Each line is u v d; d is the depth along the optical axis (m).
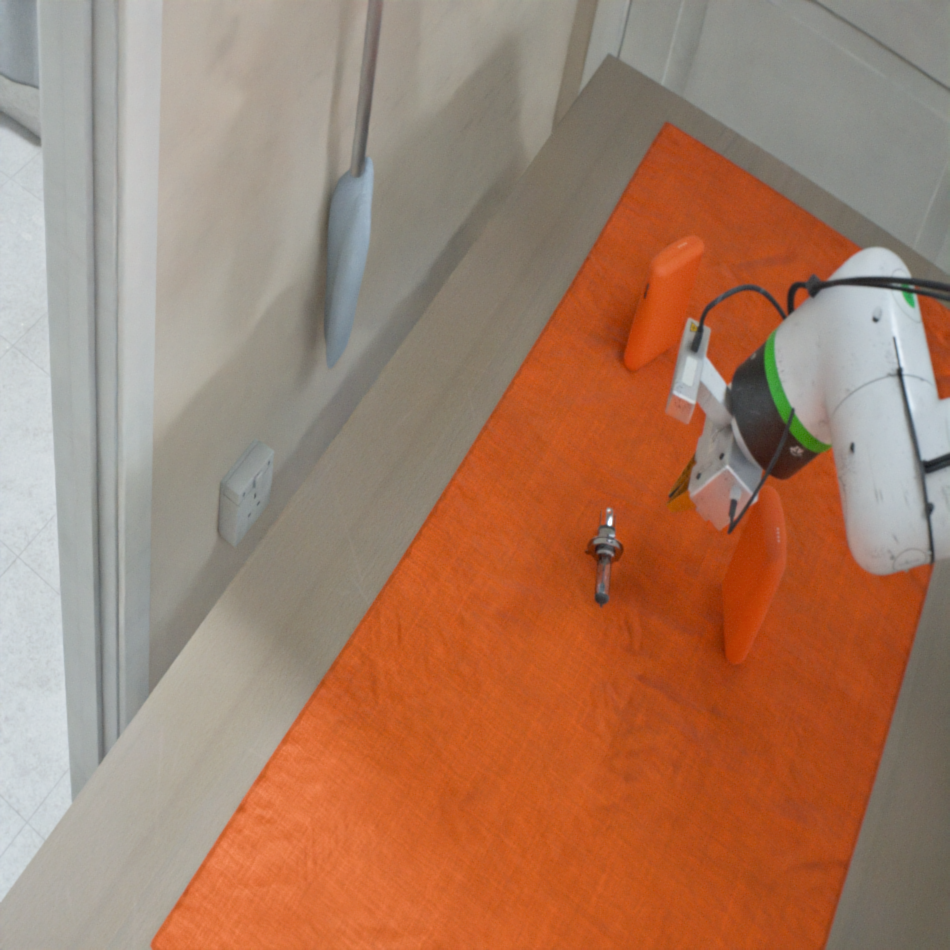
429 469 1.501
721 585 1.437
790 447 1.153
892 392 1.017
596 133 1.875
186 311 1.524
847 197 2.183
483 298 1.662
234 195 1.510
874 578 1.458
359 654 1.359
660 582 1.434
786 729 1.338
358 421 1.534
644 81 1.962
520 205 1.769
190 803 1.256
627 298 1.683
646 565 1.446
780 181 1.858
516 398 1.570
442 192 2.128
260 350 1.751
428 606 1.397
